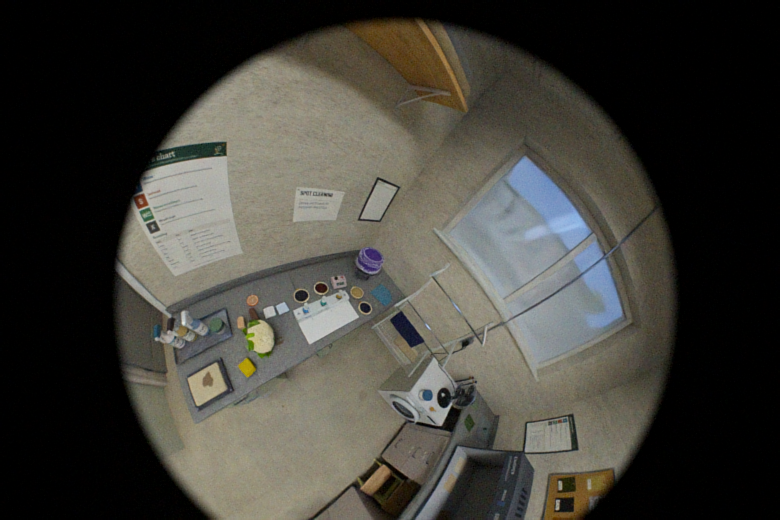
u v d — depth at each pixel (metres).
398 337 1.365
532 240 0.651
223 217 0.277
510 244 0.767
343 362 1.531
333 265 1.097
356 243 1.191
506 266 0.842
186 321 0.206
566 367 0.576
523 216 0.629
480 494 0.397
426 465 0.682
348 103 0.222
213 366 0.303
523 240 0.694
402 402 1.145
